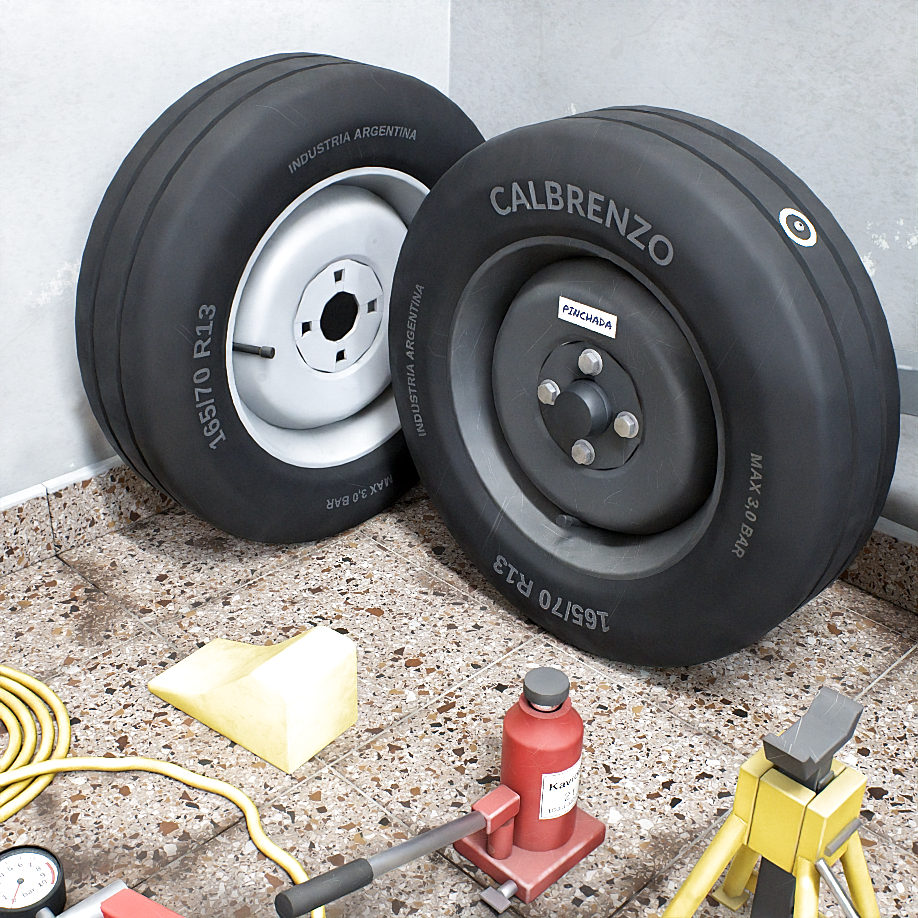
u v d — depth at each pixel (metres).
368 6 1.551
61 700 1.260
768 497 1.080
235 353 1.366
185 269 1.224
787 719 1.263
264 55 1.467
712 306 1.056
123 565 1.477
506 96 1.630
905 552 1.412
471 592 1.446
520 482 1.371
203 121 1.257
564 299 1.207
